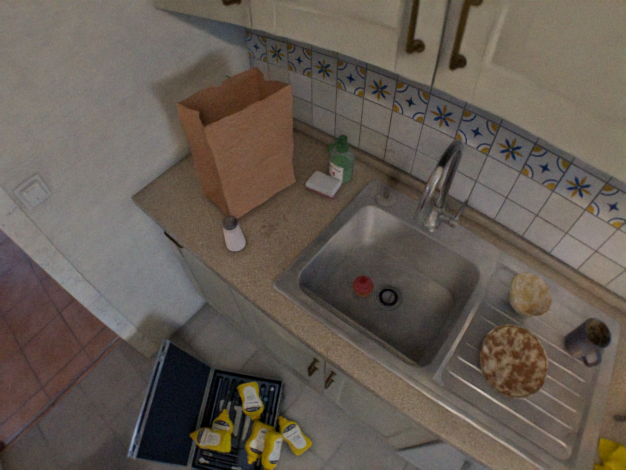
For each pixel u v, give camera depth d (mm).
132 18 789
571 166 718
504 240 996
